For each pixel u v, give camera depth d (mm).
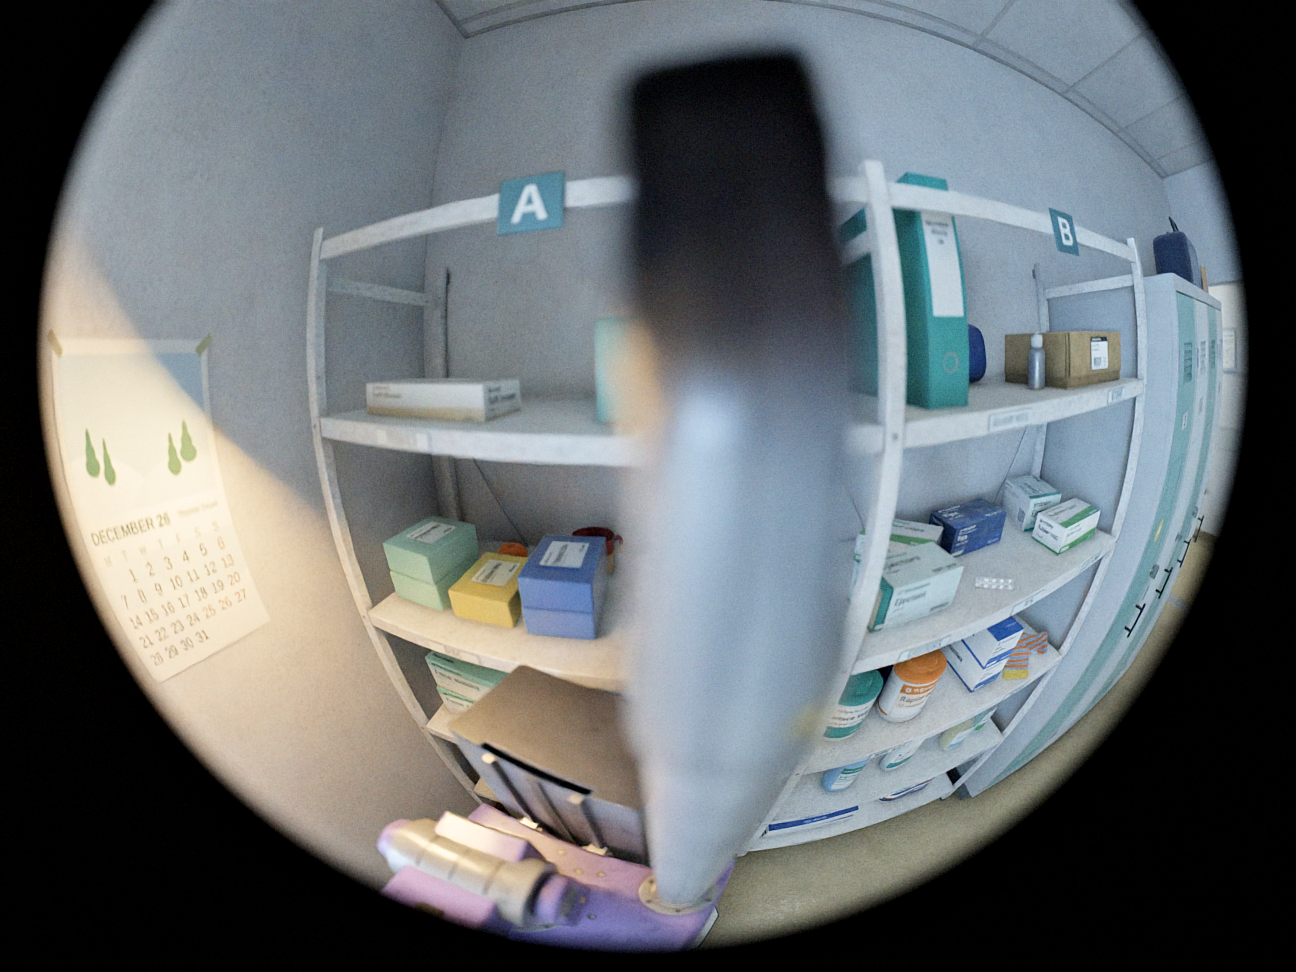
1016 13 394
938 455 735
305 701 265
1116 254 298
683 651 55
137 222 131
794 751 52
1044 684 283
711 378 53
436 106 821
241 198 324
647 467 60
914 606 418
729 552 52
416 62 685
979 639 450
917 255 425
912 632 389
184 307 243
